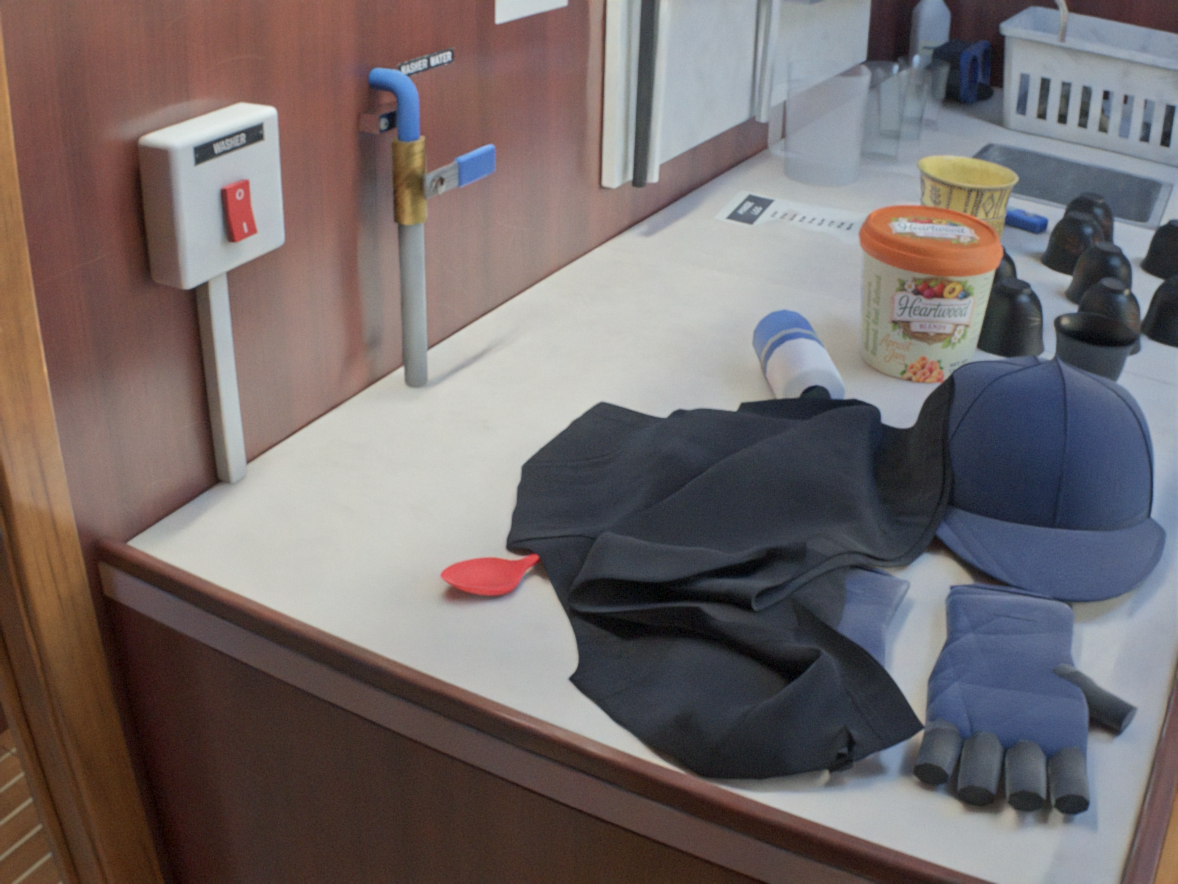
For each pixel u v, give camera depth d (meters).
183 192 0.693
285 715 0.713
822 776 0.609
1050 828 0.574
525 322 1.073
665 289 1.144
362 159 0.884
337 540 0.780
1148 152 1.630
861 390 0.978
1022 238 1.311
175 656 0.747
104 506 0.748
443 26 0.923
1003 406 0.786
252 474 0.846
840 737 0.601
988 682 0.648
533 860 0.657
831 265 1.211
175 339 0.768
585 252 1.219
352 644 0.666
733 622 0.665
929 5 1.880
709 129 1.361
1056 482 0.764
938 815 0.584
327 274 0.886
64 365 0.691
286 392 0.880
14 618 0.708
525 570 0.747
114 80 0.664
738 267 1.197
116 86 0.667
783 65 1.507
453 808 0.671
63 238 0.665
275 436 0.882
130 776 0.808
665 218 1.314
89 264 0.688
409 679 0.644
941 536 0.780
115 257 0.704
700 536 0.778
